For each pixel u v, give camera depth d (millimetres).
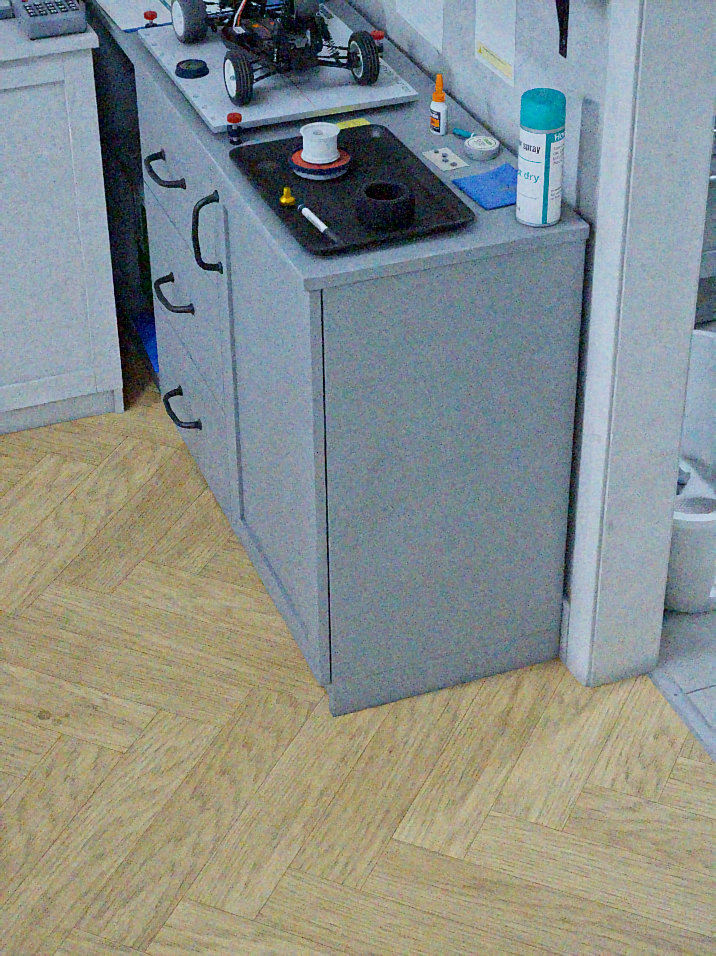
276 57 3029
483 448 2811
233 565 3344
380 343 2638
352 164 2783
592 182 2648
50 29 3274
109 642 3166
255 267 2820
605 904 2660
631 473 2826
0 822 2810
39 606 3251
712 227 3858
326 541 2799
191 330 3291
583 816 2808
